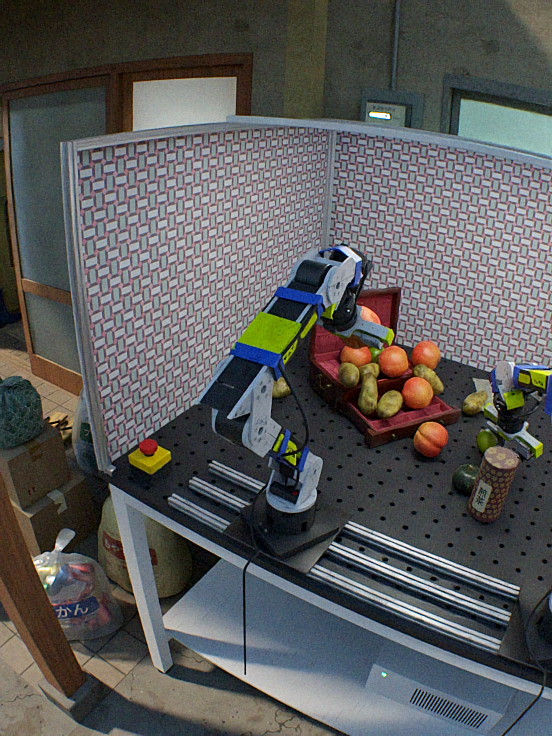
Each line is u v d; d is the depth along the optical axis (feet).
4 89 7.704
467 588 3.032
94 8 6.131
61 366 10.127
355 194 5.454
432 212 5.090
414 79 5.033
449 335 5.553
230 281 4.613
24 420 5.865
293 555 3.166
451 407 4.589
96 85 6.796
